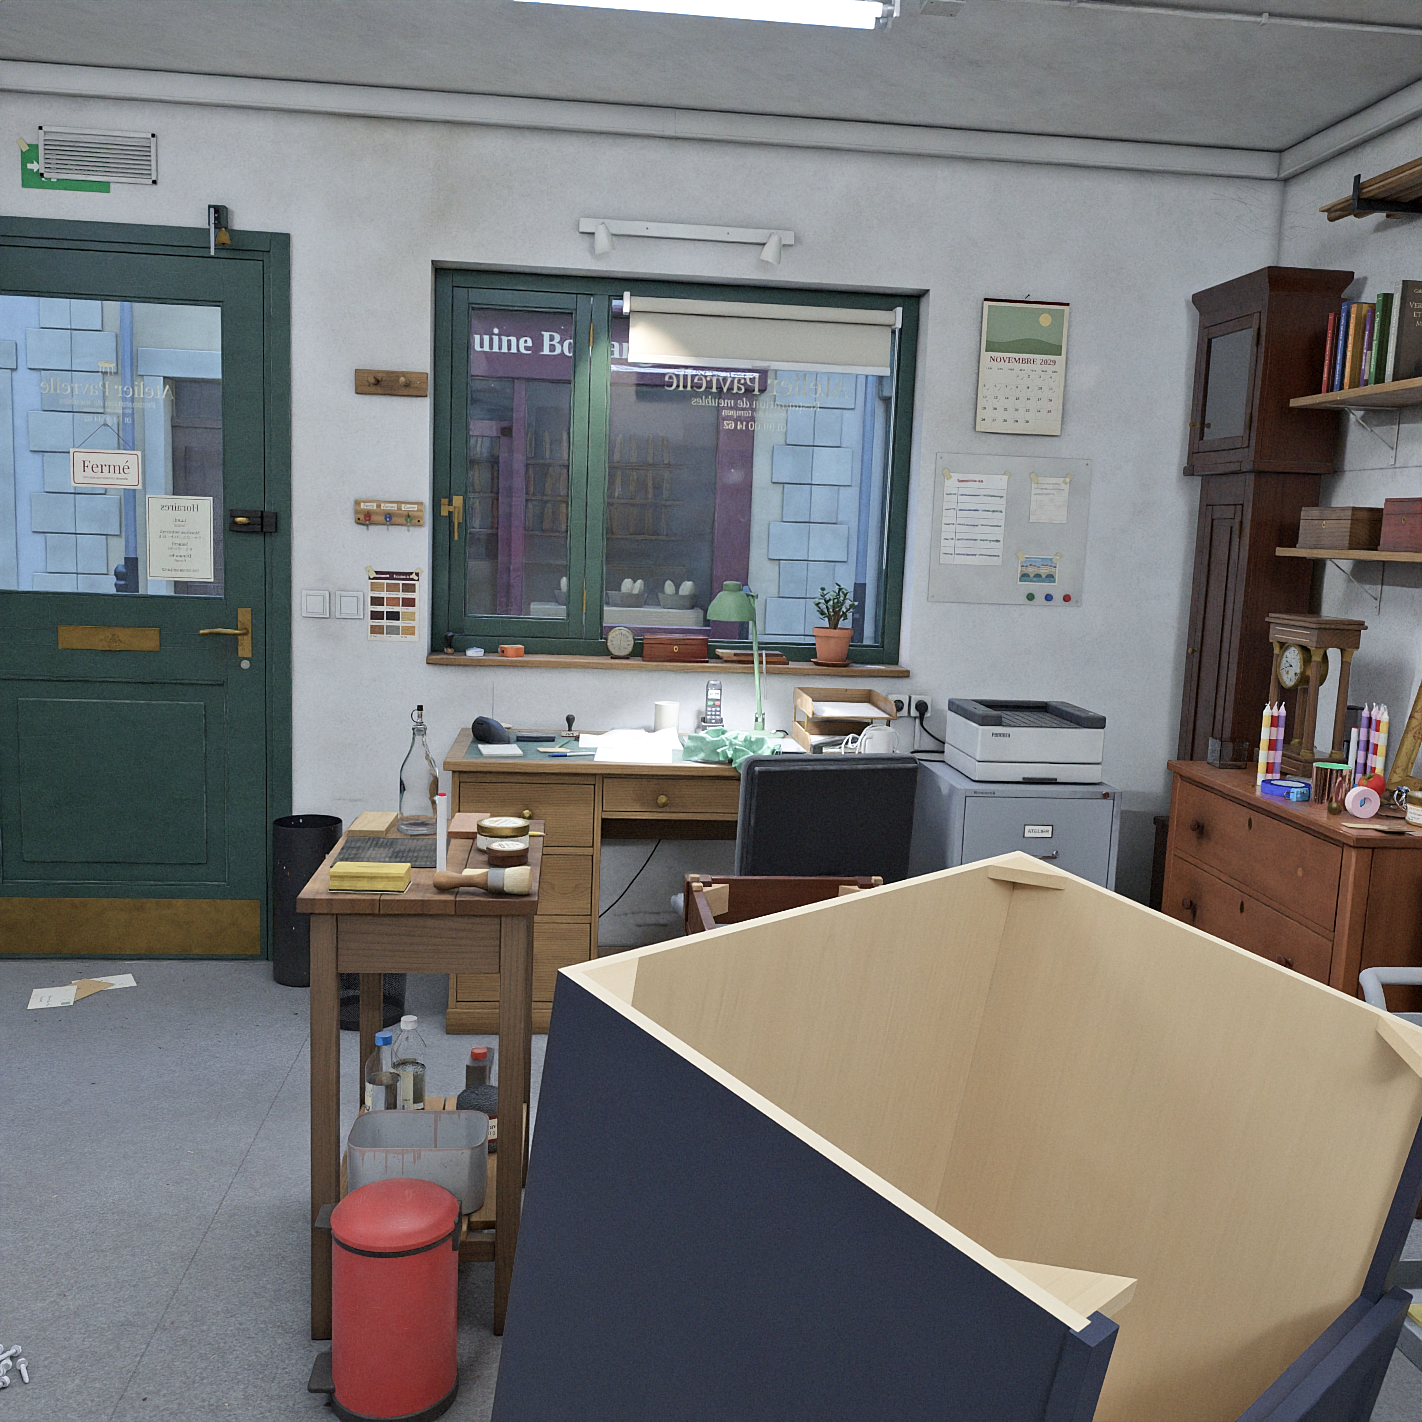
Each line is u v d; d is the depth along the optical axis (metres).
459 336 4.112
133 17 3.368
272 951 4.189
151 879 4.135
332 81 3.808
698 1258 1.210
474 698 4.143
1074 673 4.327
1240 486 3.896
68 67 3.743
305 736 4.107
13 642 3.984
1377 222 3.683
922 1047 1.857
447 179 3.926
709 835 4.182
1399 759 3.364
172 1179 2.818
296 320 3.937
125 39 3.529
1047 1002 1.873
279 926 3.977
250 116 3.848
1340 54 3.297
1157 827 4.319
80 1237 2.582
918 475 4.198
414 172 3.914
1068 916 1.840
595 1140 1.304
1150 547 4.295
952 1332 1.013
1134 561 4.296
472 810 3.592
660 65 3.568
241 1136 3.024
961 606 4.259
